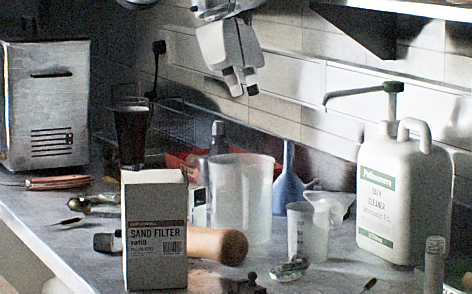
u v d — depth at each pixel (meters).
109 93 3.432
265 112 2.467
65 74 2.333
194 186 2.282
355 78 2.041
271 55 2.341
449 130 1.787
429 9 1.521
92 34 3.545
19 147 2.350
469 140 1.739
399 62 1.966
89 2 3.551
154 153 2.525
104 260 1.768
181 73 2.889
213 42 1.745
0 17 4.731
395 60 1.970
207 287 1.639
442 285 1.486
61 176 2.367
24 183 2.245
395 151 1.729
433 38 1.864
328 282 1.663
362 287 1.638
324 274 1.702
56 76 2.325
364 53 2.070
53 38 2.346
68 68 2.367
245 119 2.561
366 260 1.773
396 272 1.710
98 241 1.803
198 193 1.847
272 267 1.689
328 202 1.933
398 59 1.968
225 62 1.741
